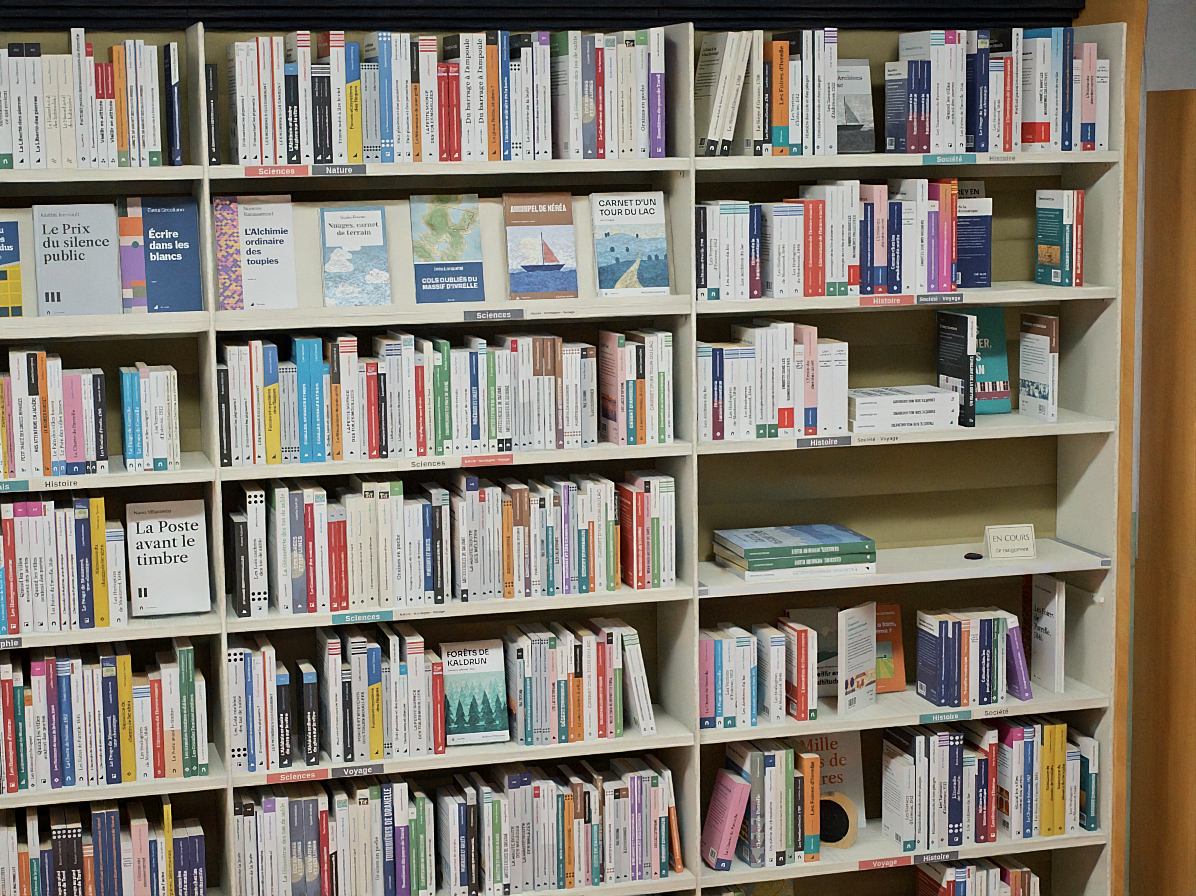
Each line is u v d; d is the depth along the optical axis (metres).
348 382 4.045
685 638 4.329
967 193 4.525
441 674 4.165
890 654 4.598
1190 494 4.571
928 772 4.467
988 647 4.473
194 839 4.079
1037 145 4.354
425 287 4.126
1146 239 4.690
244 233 4.039
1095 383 4.531
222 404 3.986
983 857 4.619
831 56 4.219
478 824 4.286
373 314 4.023
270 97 3.952
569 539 4.203
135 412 3.943
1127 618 4.508
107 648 4.074
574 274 4.188
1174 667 4.672
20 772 3.991
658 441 4.227
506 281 4.179
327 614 4.072
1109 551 4.511
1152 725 4.774
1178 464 4.611
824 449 4.560
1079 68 4.366
